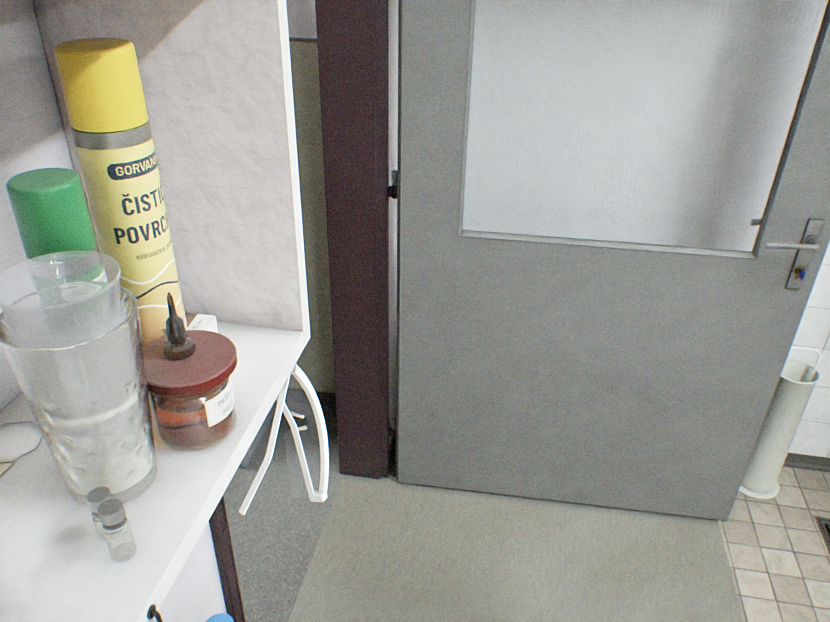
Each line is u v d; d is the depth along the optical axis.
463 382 2.212
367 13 1.688
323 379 2.792
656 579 2.162
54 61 0.564
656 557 2.233
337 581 2.136
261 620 2.020
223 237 0.622
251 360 0.619
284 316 0.655
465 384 2.215
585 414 2.209
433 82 1.740
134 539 0.450
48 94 0.572
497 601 2.086
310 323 2.660
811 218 1.783
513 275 1.989
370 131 1.839
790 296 1.902
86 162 0.487
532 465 2.352
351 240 2.019
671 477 2.293
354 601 2.078
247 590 2.104
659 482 2.311
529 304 2.031
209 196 0.603
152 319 0.554
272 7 0.512
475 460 2.377
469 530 2.313
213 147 0.578
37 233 0.448
